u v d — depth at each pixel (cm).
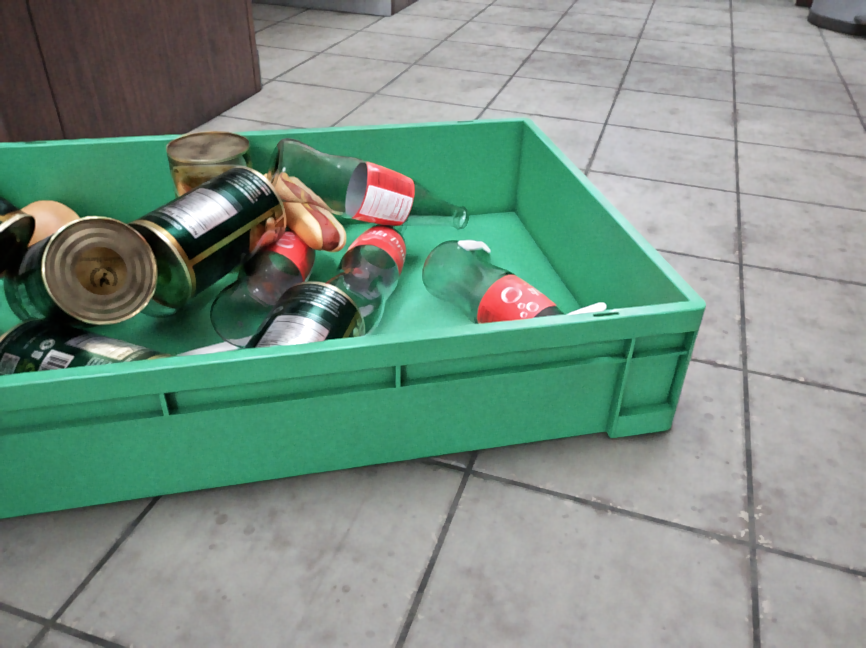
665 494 52.6
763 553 48.6
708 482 53.7
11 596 44.5
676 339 53.4
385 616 44.0
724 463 55.3
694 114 121.9
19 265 56.7
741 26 176.0
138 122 97.9
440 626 43.6
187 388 45.3
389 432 52.3
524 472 54.0
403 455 54.0
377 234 71.2
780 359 66.3
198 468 50.3
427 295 72.5
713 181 99.2
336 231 68.9
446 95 126.9
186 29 103.6
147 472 49.5
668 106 125.0
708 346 67.7
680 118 120.1
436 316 69.5
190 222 59.4
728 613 44.8
